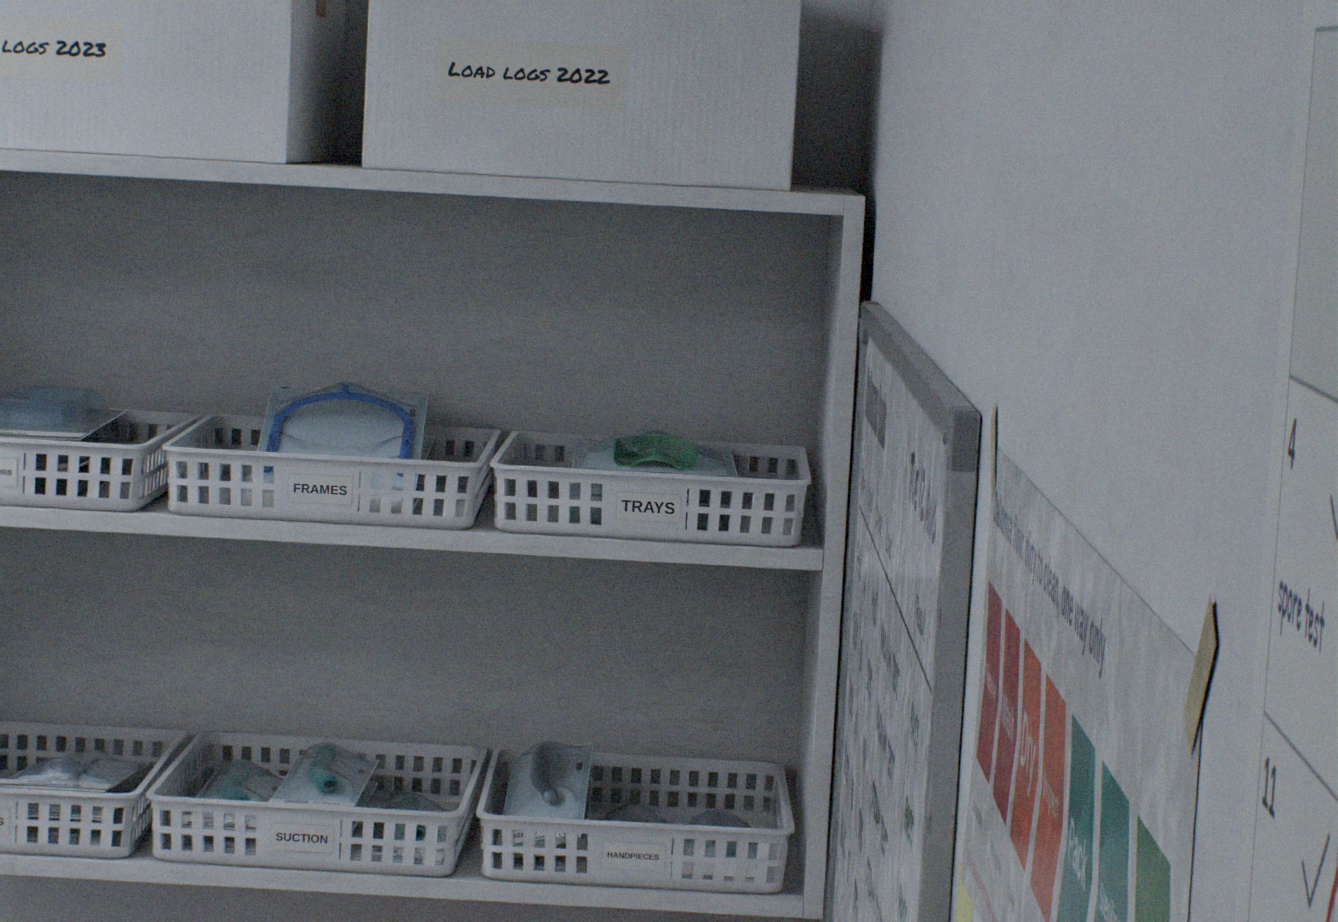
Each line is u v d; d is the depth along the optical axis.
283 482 2.577
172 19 2.562
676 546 2.578
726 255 2.845
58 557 2.878
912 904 1.676
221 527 2.580
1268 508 0.768
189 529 2.581
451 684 2.886
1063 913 1.108
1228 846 0.801
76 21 2.567
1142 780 0.947
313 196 2.843
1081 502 1.136
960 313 1.698
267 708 2.890
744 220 2.841
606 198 2.550
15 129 2.579
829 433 2.598
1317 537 0.705
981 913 1.404
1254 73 0.824
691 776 2.893
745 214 2.841
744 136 2.568
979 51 1.667
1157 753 0.921
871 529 2.222
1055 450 1.225
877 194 2.561
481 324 2.853
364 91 2.844
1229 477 0.829
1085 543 1.114
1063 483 1.193
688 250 2.845
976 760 1.460
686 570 2.874
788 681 2.883
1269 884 0.739
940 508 1.633
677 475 2.569
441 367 2.857
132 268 2.851
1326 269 0.712
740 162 2.571
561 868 2.645
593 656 2.883
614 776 2.894
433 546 2.580
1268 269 0.789
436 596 2.878
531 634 2.881
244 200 2.844
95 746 2.895
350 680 2.887
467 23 2.558
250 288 2.852
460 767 2.894
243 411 2.863
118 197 2.845
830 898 2.456
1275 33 0.797
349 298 2.852
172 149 2.573
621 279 2.848
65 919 2.923
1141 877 0.939
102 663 2.888
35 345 2.859
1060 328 1.230
